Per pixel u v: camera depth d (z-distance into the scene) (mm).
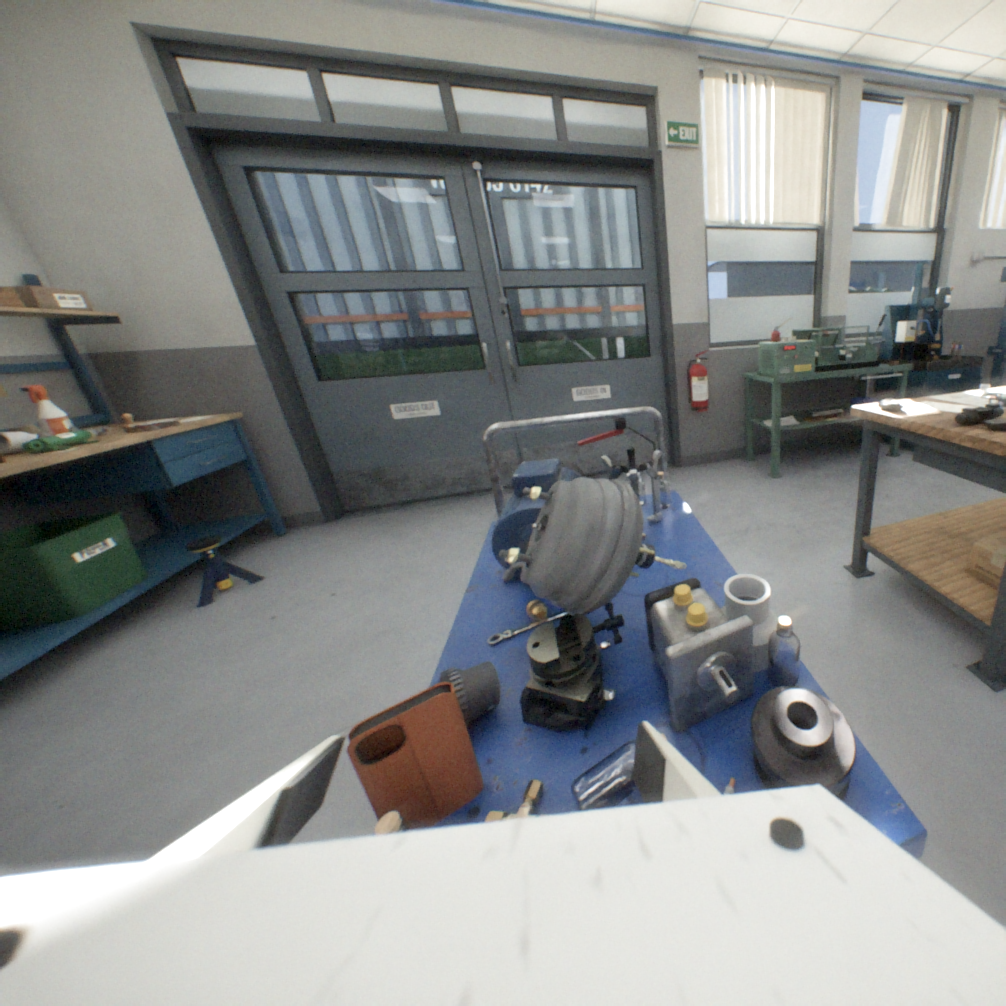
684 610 483
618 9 2259
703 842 65
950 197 3467
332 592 1892
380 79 2225
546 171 2586
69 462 1738
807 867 61
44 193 1897
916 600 1623
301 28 1996
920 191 3362
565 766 412
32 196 1889
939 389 3242
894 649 1389
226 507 2474
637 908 51
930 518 1874
